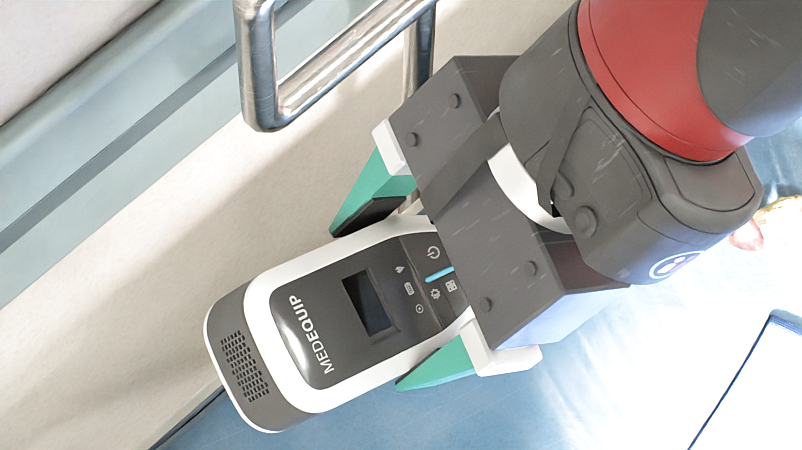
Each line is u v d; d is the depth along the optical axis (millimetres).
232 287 1612
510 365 880
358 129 1598
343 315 901
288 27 1351
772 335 1287
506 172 837
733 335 1289
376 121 1614
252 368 892
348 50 1230
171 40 1248
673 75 765
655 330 1290
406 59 1315
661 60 765
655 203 782
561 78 799
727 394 1268
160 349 1585
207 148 1428
